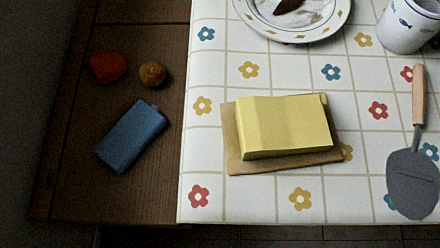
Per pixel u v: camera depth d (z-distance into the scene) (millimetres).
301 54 420
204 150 362
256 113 335
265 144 322
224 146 365
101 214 624
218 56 415
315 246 995
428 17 339
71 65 772
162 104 721
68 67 770
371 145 366
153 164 664
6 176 561
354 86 398
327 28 417
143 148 667
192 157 361
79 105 726
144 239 1018
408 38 381
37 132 664
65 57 780
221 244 1007
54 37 723
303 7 448
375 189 345
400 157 358
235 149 361
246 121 332
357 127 375
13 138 582
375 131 373
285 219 335
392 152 360
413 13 348
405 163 354
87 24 825
